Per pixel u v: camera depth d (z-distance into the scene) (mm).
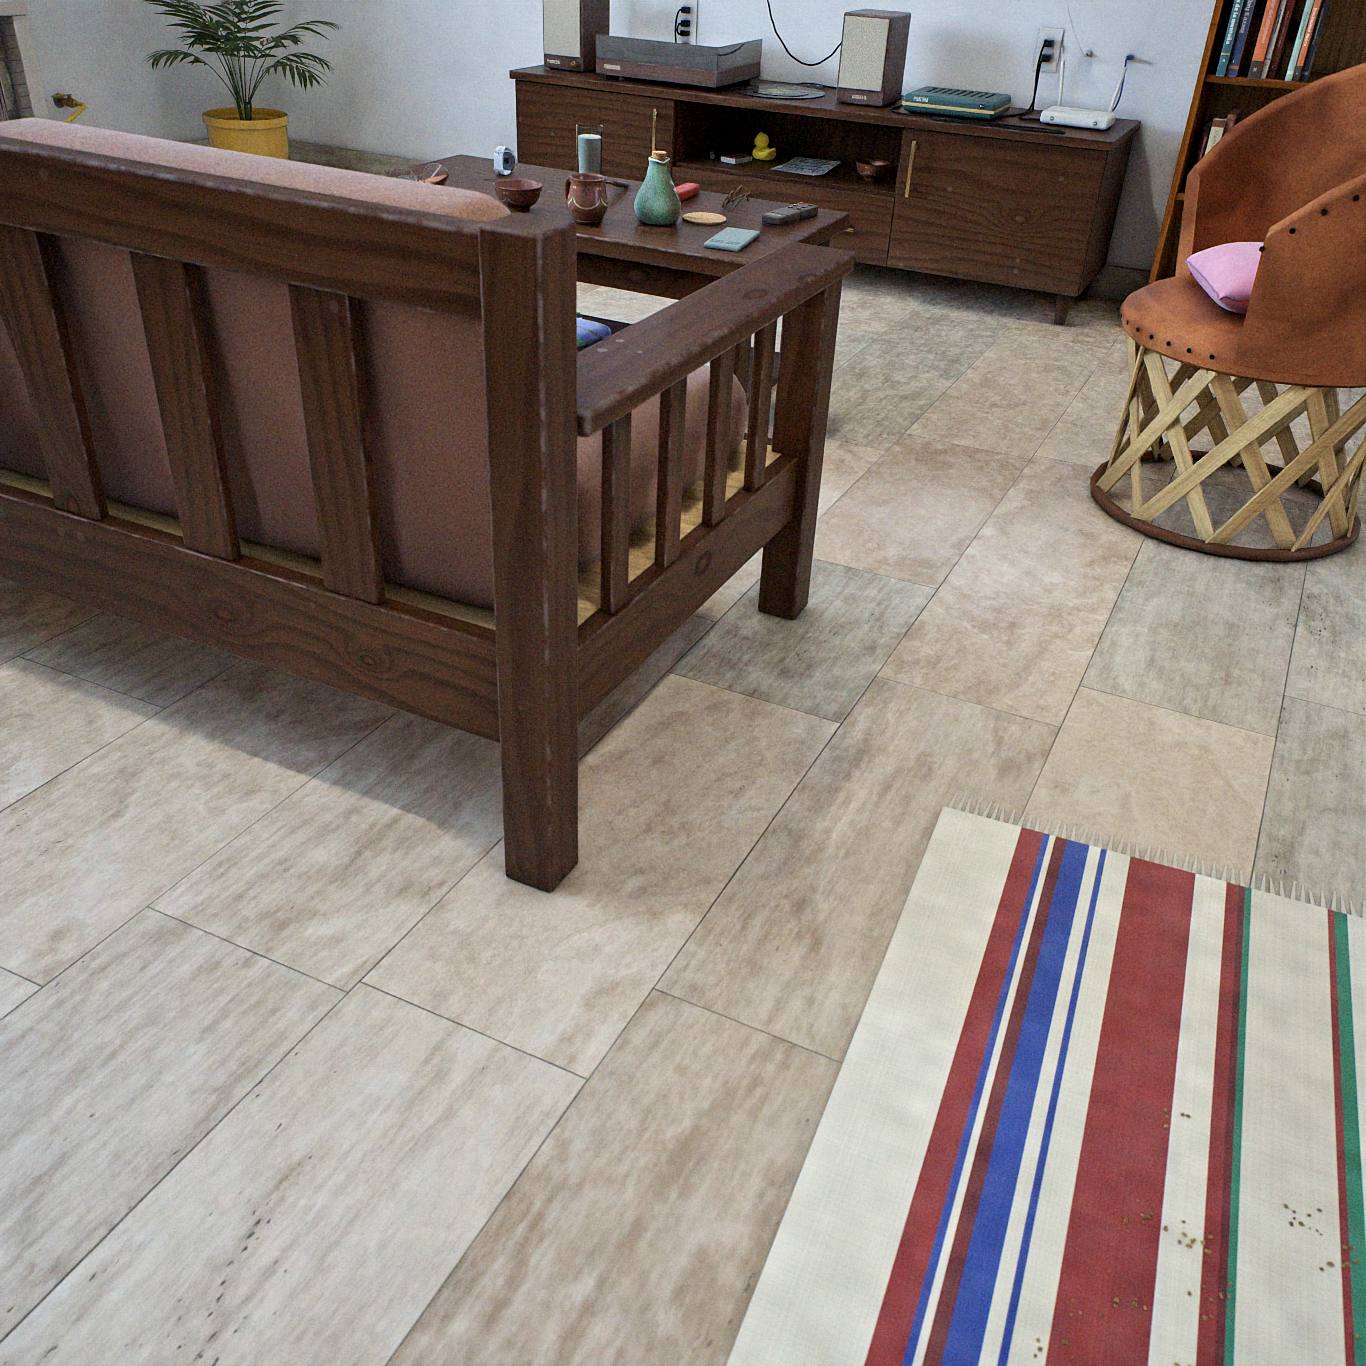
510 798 1557
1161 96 3794
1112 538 2579
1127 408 2655
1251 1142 1332
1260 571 2480
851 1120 1330
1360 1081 1408
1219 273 2435
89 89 4616
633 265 2644
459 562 1567
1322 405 2366
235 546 1614
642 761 1859
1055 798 1828
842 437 2986
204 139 5116
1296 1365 1134
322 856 1651
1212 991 1512
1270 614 2332
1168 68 3754
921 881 1654
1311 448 2419
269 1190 1237
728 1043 1416
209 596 1659
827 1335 1134
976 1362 1120
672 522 1701
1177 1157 1311
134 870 1613
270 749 1843
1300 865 1726
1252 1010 1490
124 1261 1171
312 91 5055
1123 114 3858
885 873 1672
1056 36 3835
